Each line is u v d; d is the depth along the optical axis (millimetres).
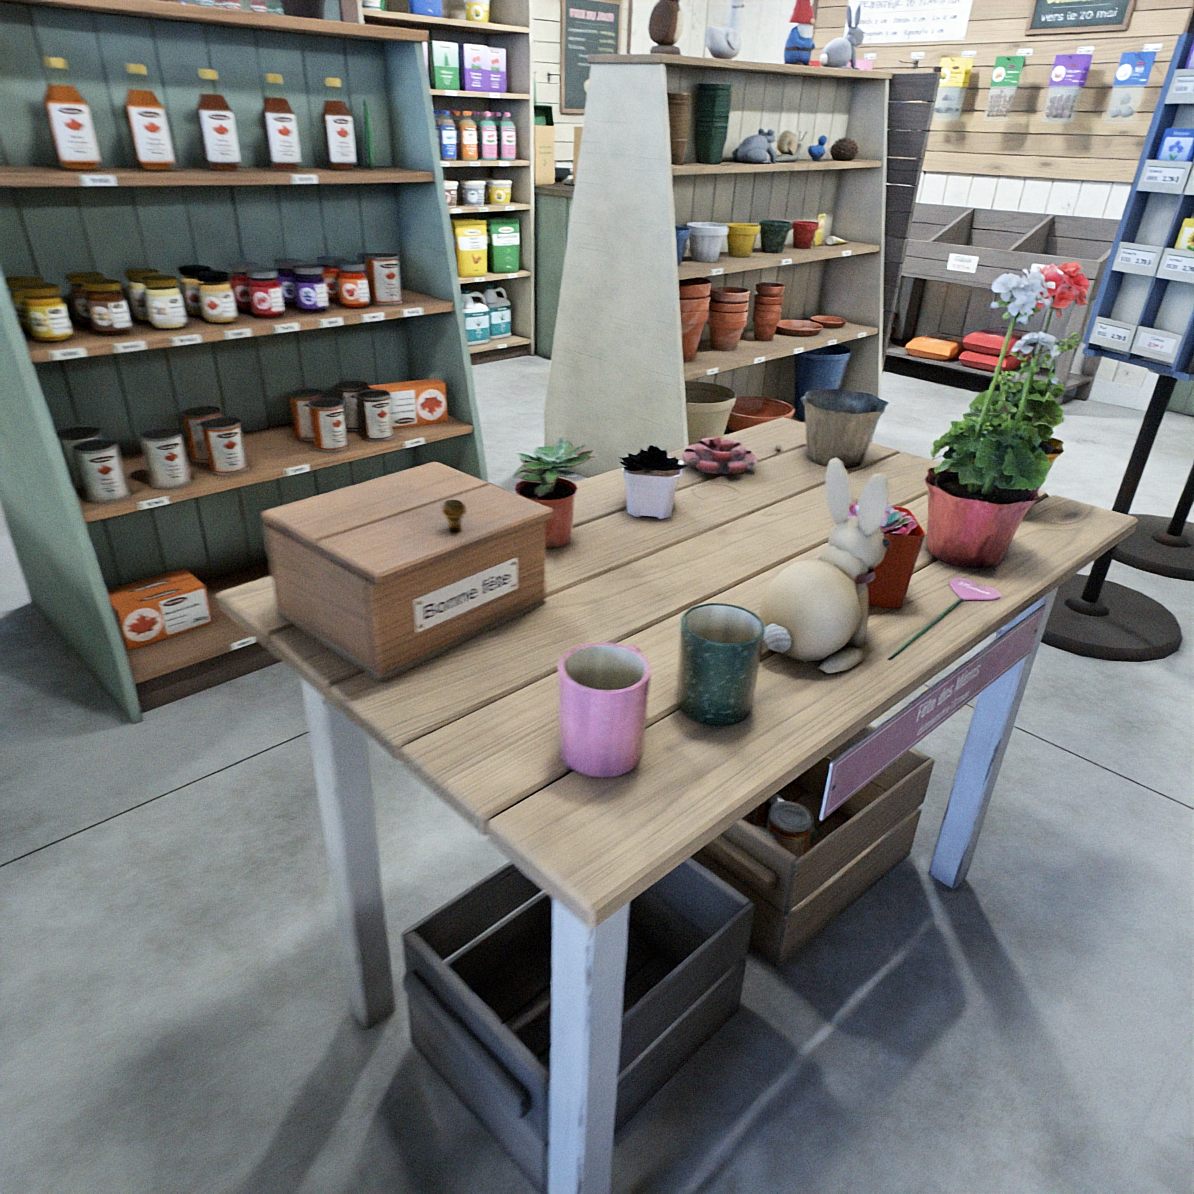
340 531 936
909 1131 1309
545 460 1232
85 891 1645
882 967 1552
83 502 1940
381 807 1856
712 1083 1358
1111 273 2252
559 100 5158
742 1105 1330
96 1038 1396
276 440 2334
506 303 5140
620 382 3251
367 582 871
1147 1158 1294
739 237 3262
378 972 1378
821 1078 1372
